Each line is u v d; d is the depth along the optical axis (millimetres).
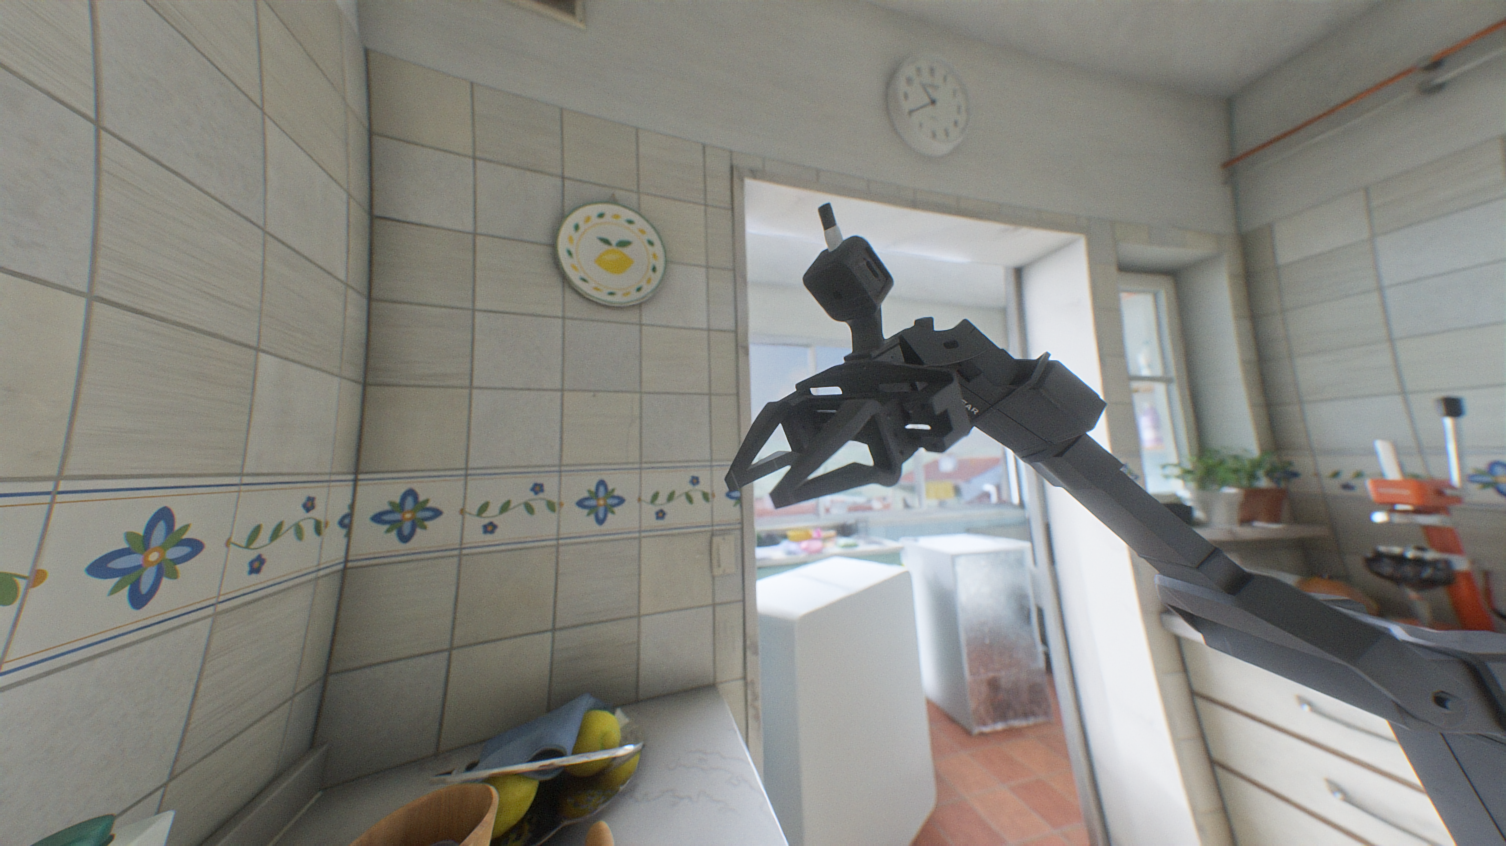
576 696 802
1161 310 1667
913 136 1207
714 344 969
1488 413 1275
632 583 853
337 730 706
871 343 300
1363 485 1411
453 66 881
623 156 957
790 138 1112
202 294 506
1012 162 1355
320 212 678
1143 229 1491
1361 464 1413
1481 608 1226
